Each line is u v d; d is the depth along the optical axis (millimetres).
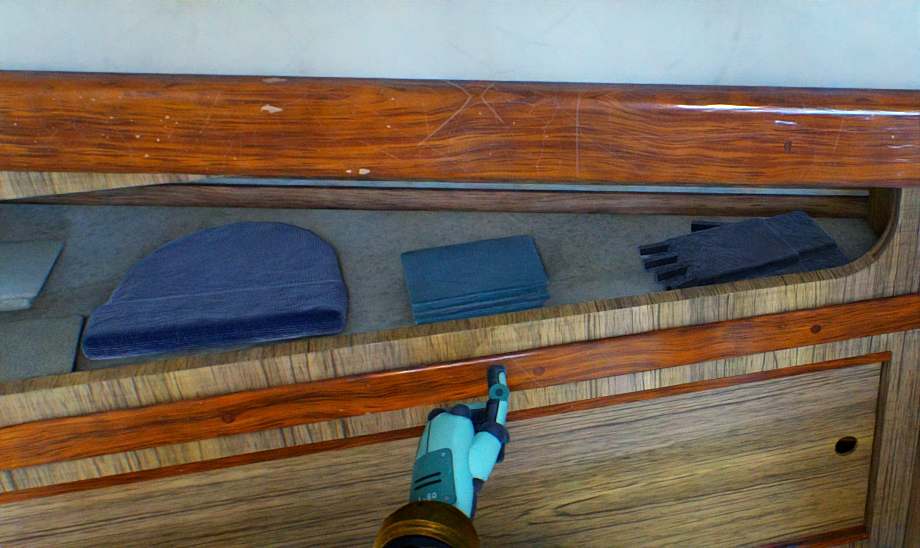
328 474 948
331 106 649
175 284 1006
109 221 1132
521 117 655
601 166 673
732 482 1104
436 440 761
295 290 992
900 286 1012
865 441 1127
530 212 1181
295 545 977
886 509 1166
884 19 639
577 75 661
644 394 994
